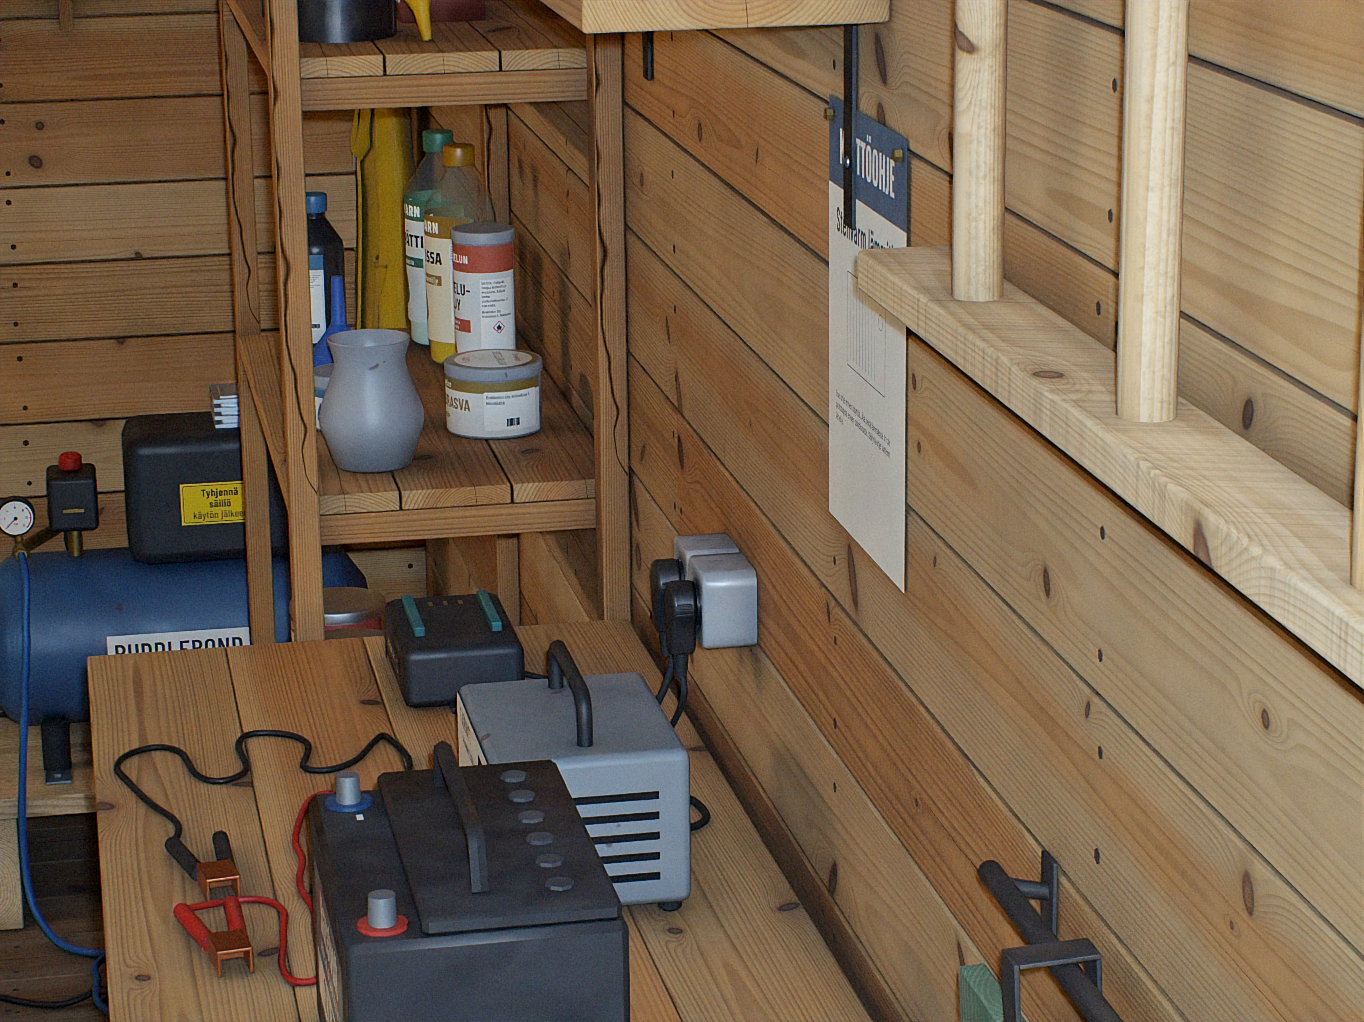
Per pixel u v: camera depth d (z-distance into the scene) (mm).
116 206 4876
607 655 3066
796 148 2388
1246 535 1308
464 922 1995
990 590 1956
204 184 4893
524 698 2541
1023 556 1875
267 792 2720
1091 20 1721
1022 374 1593
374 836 2161
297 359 3092
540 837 2112
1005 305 1745
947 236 1997
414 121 4884
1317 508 1346
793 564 2481
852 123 2194
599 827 2422
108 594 4646
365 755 2799
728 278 2656
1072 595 1787
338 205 4940
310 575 3149
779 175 2449
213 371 4968
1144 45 1447
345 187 4935
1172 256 1474
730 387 2678
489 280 3484
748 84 2538
